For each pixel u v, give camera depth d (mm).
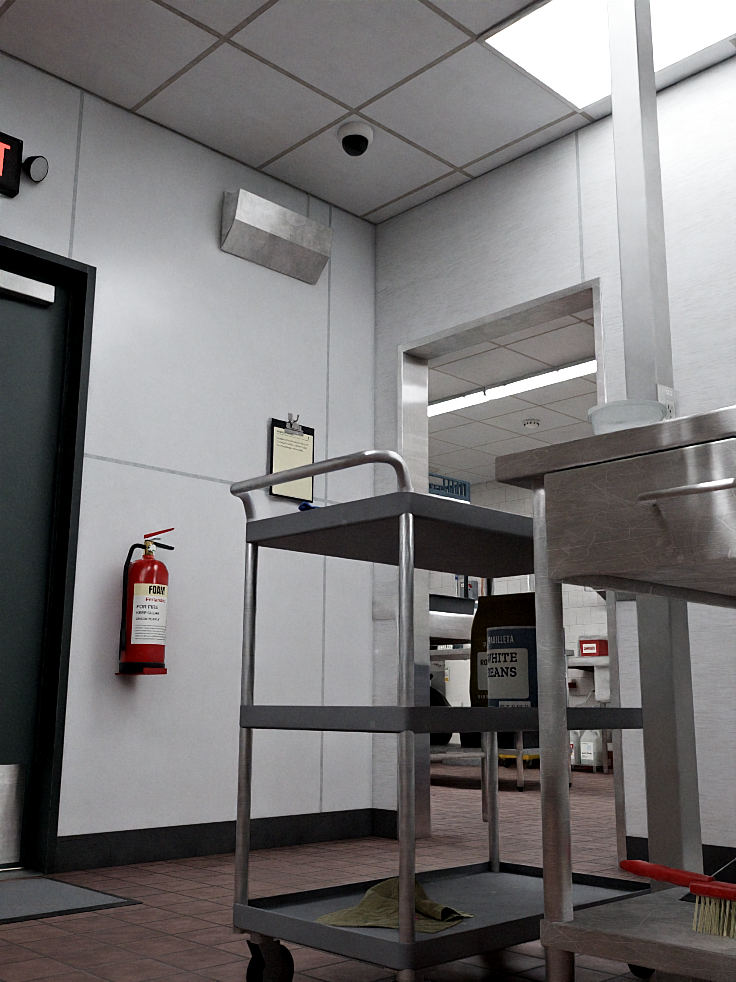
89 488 3451
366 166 4186
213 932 2357
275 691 3880
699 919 1324
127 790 3382
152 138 3863
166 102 3749
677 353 3435
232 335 3994
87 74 3585
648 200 2053
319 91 3676
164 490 3663
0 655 3250
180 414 3762
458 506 1746
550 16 3255
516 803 5518
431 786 6637
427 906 1796
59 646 3288
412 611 1629
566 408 7570
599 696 8111
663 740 1837
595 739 8184
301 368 4229
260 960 1791
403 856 1546
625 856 3279
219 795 3633
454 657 7172
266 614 3905
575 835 4167
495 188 4172
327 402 4306
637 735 3323
